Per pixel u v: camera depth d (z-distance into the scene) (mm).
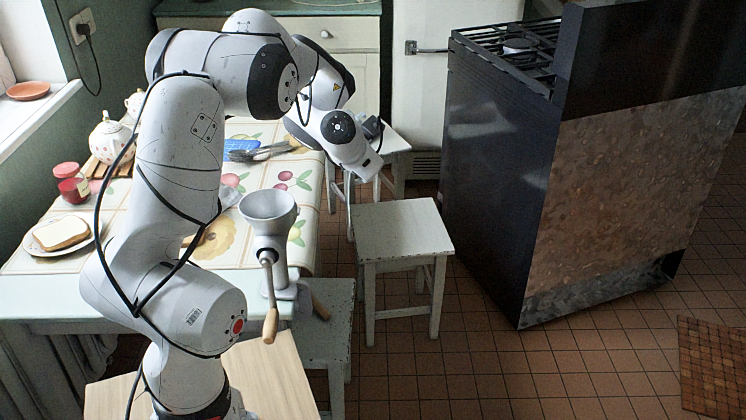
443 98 2578
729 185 2941
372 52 2603
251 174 1593
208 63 747
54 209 1451
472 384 1910
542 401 1854
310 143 1152
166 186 696
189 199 709
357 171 1233
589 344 2055
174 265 739
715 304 2224
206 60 747
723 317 2166
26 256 1296
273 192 1097
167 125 685
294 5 2538
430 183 2956
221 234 1364
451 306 2214
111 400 1032
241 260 1285
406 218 1950
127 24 2285
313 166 1625
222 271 1257
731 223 2666
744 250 2501
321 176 1608
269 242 1050
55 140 1748
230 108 772
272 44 781
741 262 2433
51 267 1264
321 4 2551
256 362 1104
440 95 2569
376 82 2672
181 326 705
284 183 1554
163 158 689
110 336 1851
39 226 1363
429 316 2169
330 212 2714
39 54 1765
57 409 1379
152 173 694
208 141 708
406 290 2288
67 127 1819
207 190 726
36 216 1643
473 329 2114
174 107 684
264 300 1182
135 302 722
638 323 2140
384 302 2232
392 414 1814
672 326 2127
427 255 1798
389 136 2450
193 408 845
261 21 831
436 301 1958
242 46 756
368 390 1889
